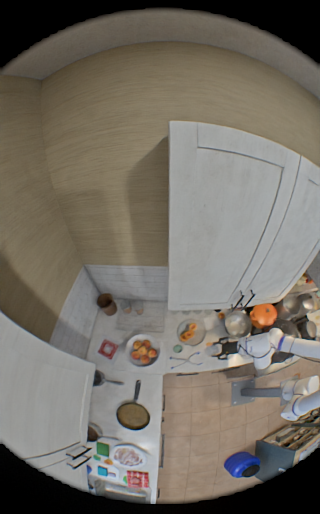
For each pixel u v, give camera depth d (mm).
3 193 280
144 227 776
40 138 371
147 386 737
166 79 266
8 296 335
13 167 289
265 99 244
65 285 767
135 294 1233
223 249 448
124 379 769
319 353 263
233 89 258
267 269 496
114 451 255
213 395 1148
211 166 282
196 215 374
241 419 771
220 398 1096
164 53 150
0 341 114
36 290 515
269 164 249
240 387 1149
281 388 509
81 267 969
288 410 253
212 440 607
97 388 682
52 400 179
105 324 1114
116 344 983
